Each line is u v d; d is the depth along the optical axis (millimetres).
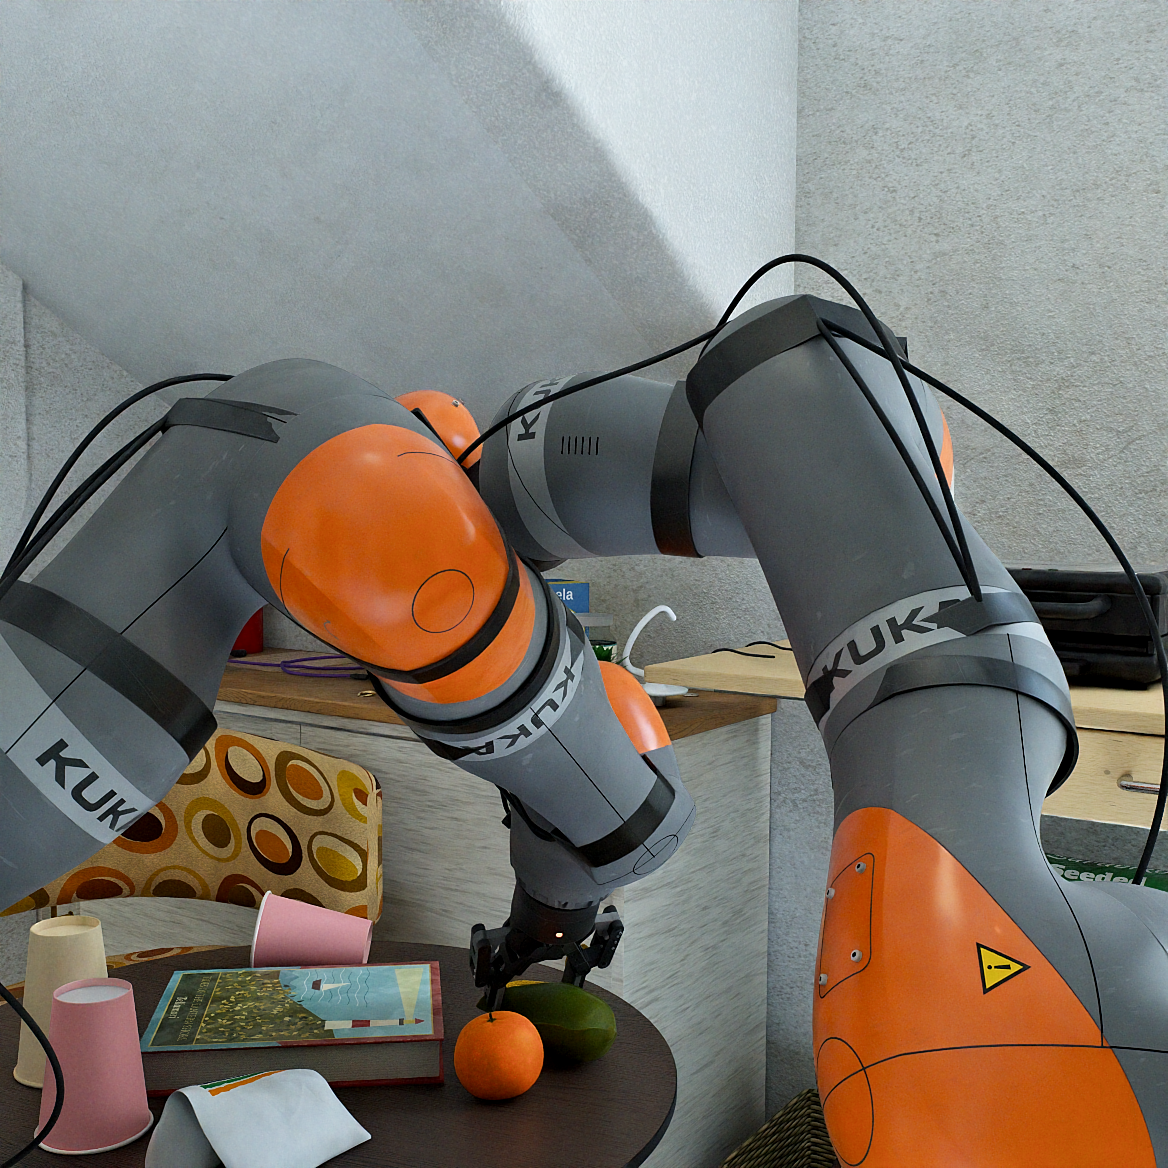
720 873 1911
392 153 1708
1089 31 1730
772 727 2033
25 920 2389
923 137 1857
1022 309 1795
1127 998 581
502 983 1239
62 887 1908
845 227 1927
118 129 1842
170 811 1935
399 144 1688
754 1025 2017
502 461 986
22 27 1705
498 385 2161
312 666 2294
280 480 733
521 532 1003
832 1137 624
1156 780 1285
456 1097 1169
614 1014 1356
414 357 2162
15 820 695
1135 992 583
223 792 1901
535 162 1640
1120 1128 560
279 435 747
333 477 723
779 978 2049
